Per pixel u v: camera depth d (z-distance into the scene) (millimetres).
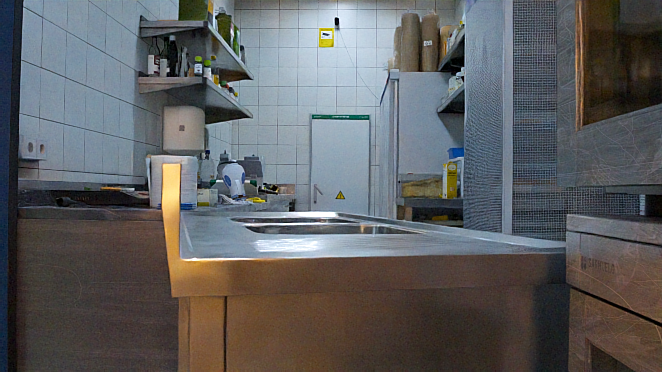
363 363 673
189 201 2242
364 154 5851
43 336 2005
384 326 680
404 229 1416
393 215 4381
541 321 734
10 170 1964
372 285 660
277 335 647
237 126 5967
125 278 1996
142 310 1992
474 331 710
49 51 2317
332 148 5865
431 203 3632
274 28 5967
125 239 1998
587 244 638
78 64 2574
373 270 660
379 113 5911
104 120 2865
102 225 2002
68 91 2487
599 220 607
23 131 2139
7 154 1963
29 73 2172
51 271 2007
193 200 2264
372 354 676
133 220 1999
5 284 1957
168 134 3706
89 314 2000
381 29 5922
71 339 2001
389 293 682
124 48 3103
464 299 706
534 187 2160
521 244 962
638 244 522
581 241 655
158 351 1988
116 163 3024
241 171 3269
